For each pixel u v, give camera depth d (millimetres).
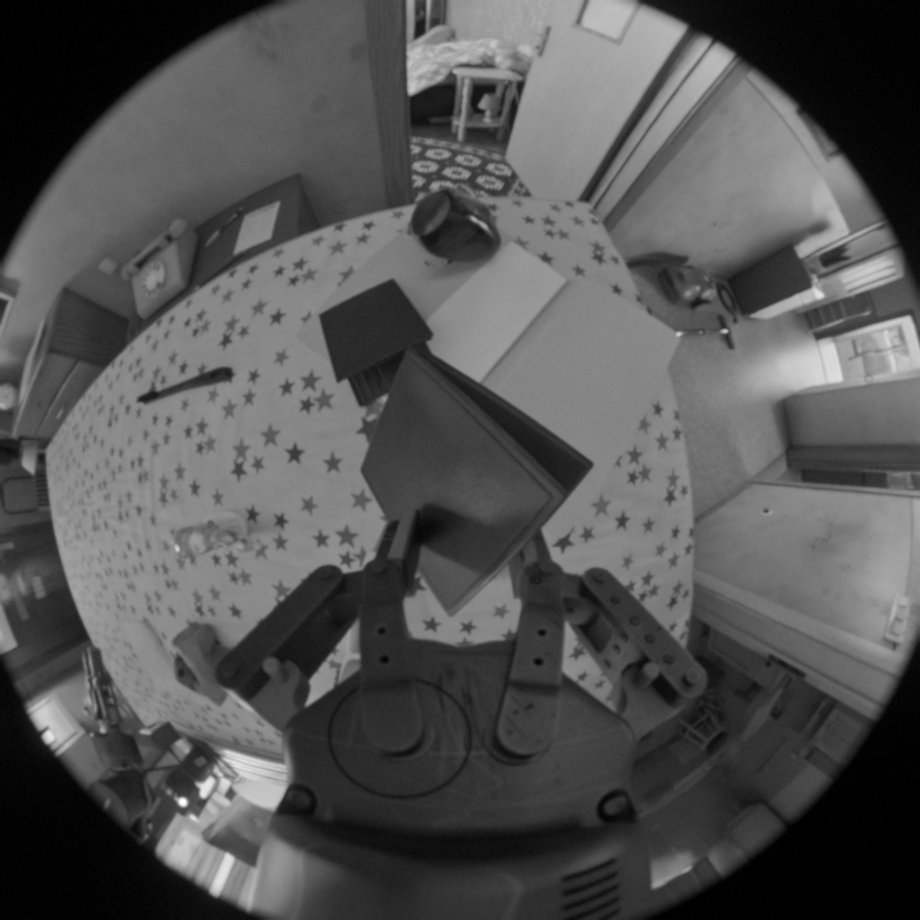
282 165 365
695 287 1068
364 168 488
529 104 642
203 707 261
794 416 1296
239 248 407
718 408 1304
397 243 272
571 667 304
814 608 290
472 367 285
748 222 584
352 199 599
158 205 229
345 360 220
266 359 273
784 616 367
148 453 258
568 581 92
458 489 120
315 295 275
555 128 662
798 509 732
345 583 90
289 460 277
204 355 265
